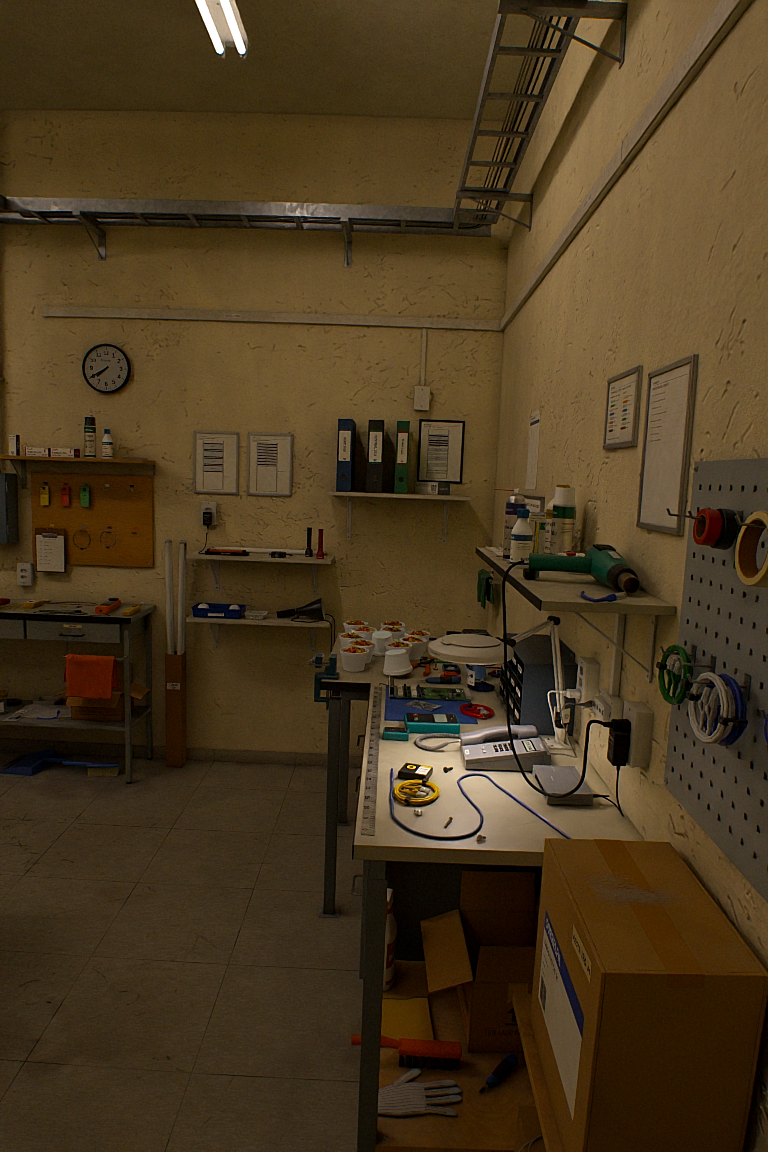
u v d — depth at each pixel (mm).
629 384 1645
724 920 1041
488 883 2016
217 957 2378
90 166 3620
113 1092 1823
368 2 2683
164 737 4019
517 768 1773
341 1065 1949
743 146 1126
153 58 3103
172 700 3867
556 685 1941
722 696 986
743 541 963
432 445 3781
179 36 2936
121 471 3826
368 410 3767
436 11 2722
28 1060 1908
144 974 2277
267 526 3855
